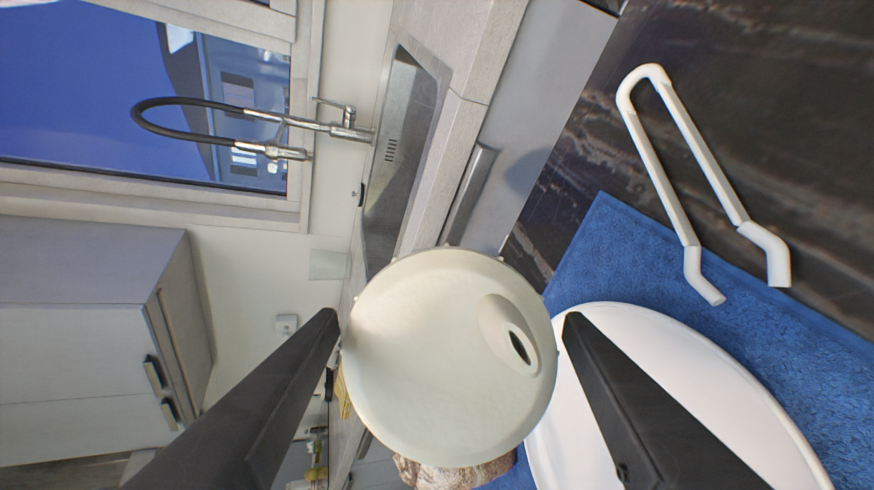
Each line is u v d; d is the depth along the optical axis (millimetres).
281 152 702
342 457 1043
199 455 64
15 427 986
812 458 130
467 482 301
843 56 149
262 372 84
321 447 1735
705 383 179
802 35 162
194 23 799
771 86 172
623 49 258
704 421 178
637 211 232
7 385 871
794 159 161
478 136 437
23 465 1233
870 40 142
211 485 59
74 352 852
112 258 903
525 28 365
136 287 856
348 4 792
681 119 199
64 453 1135
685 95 212
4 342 781
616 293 243
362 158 1056
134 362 929
